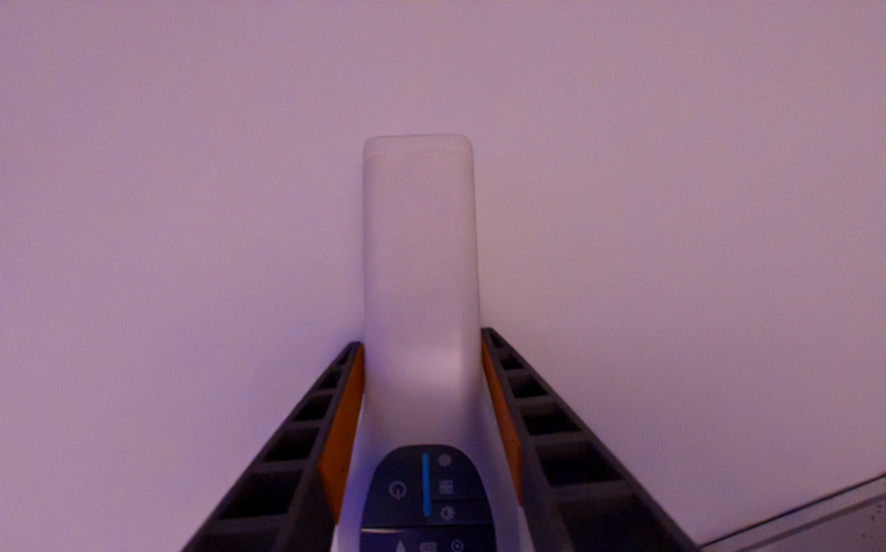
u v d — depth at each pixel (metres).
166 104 0.191
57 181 0.188
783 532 0.161
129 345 0.180
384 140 0.128
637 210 0.183
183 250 0.184
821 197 0.183
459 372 0.119
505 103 0.189
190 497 0.173
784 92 0.188
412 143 0.128
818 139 0.185
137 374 0.179
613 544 0.072
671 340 0.177
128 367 0.179
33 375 0.179
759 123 0.187
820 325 0.177
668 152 0.186
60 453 0.176
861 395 0.174
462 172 0.128
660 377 0.176
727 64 0.190
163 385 0.178
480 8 0.194
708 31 0.191
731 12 0.192
